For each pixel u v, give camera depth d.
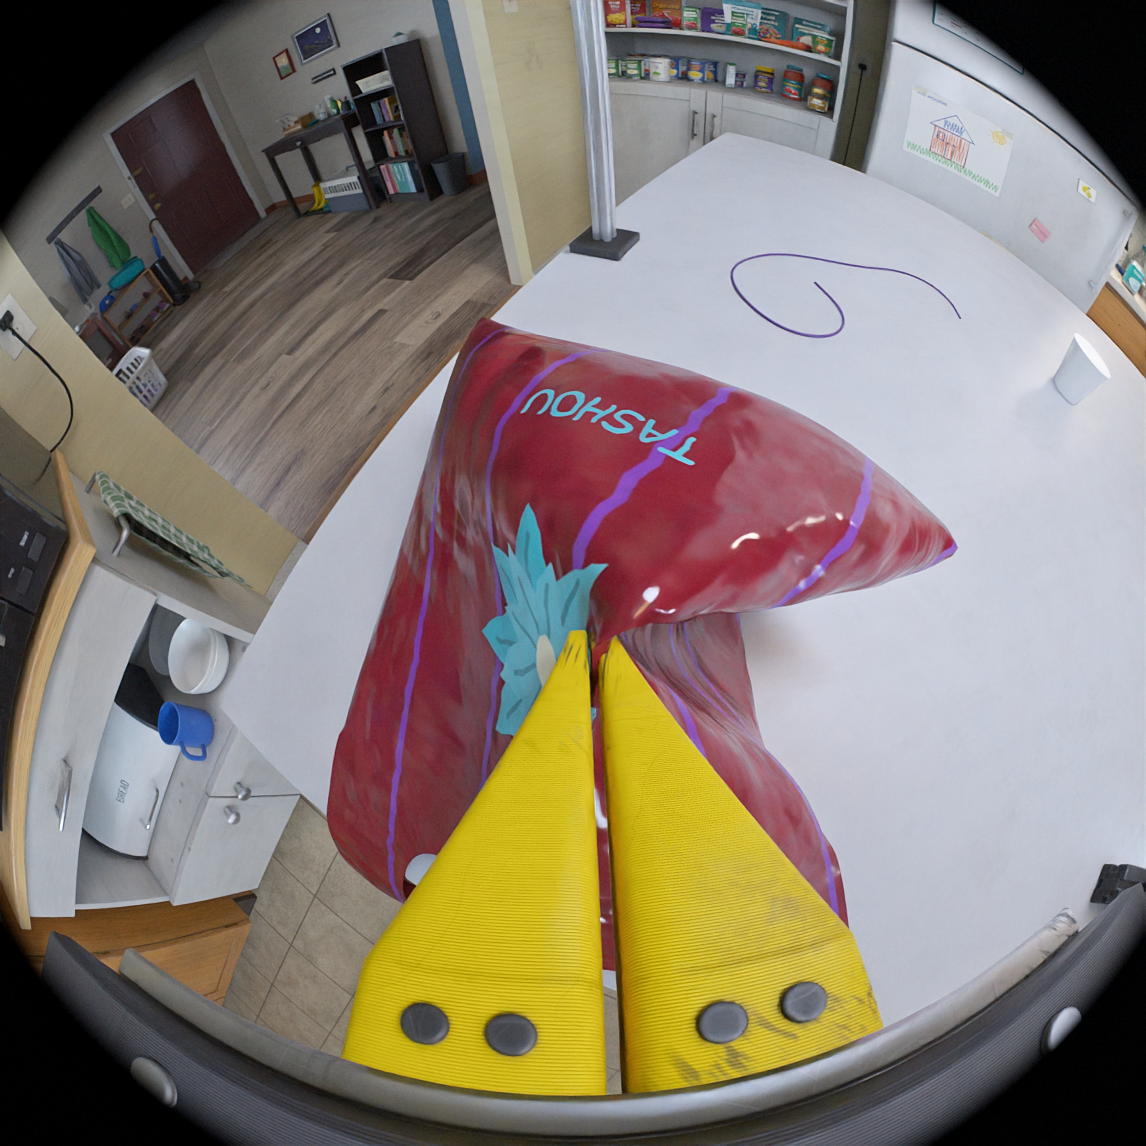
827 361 0.336
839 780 0.221
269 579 1.102
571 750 0.062
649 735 0.064
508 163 1.080
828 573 0.121
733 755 0.129
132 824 0.510
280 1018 0.677
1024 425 0.303
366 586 0.291
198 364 1.794
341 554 0.302
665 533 0.102
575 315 0.374
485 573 0.173
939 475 0.288
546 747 0.063
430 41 1.142
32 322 0.234
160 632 0.728
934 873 0.185
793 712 0.239
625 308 0.373
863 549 0.124
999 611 0.243
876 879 0.193
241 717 0.262
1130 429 0.296
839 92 0.644
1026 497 0.273
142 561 0.480
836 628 0.254
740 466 0.125
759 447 0.134
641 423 0.136
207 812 0.602
